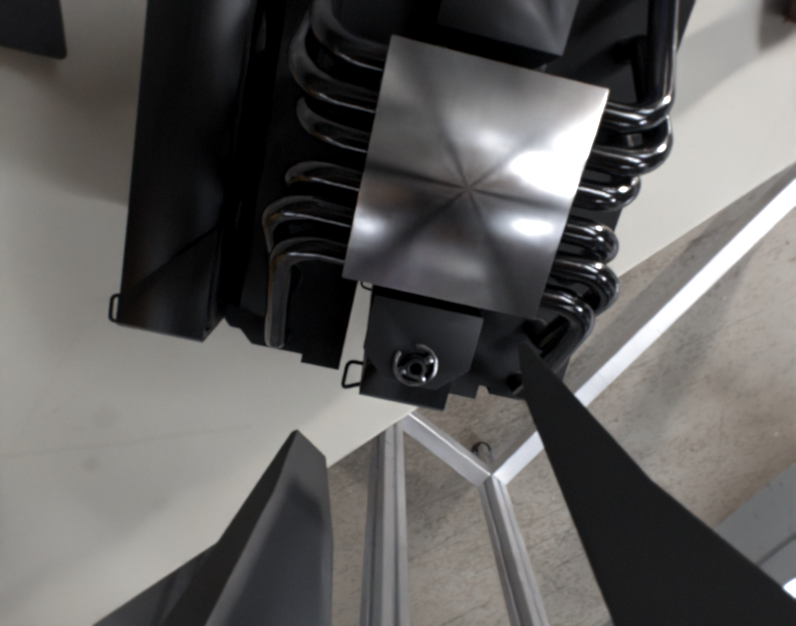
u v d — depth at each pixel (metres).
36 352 0.303
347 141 0.115
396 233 0.118
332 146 0.116
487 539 1.367
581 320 0.128
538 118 0.111
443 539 1.366
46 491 0.327
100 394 0.310
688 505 1.343
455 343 0.135
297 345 0.171
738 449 1.301
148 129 0.152
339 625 1.436
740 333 1.221
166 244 0.161
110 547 0.338
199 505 0.330
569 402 0.084
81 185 0.278
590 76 0.150
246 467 0.324
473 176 0.114
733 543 0.353
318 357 0.172
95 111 0.269
